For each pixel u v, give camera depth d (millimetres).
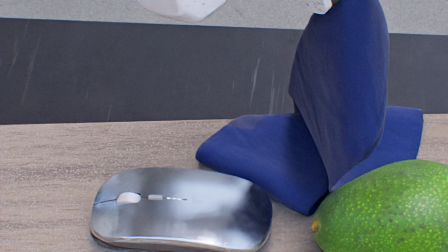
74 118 1451
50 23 1561
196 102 1457
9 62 1519
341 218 663
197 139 772
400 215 647
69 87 1485
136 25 1550
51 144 776
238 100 1455
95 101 1467
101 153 769
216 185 720
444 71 1467
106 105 1462
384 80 636
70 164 764
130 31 1543
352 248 661
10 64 1517
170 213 705
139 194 726
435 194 648
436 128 766
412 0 2005
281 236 718
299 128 767
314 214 728
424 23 1968
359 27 604
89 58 1516
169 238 698
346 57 614
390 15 1985
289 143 759
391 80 1462
